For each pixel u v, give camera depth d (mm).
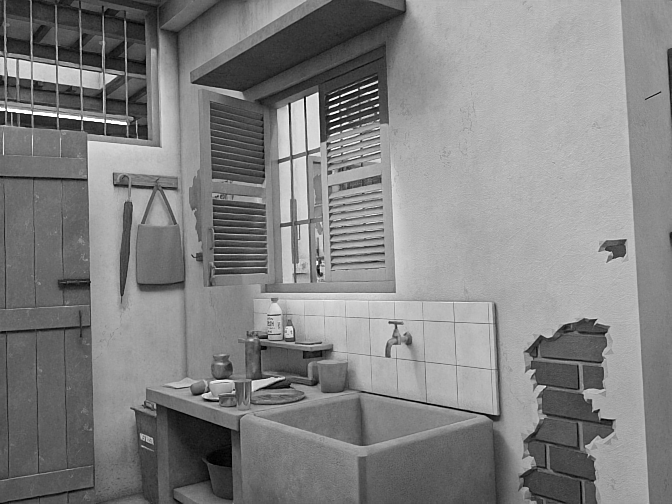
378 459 1760
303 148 4601
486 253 2138
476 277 2171
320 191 7976
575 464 1890
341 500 1792
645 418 1725
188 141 3916
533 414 1996
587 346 1862
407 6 2426
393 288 2536
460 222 2226
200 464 2910
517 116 2039
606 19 1803
